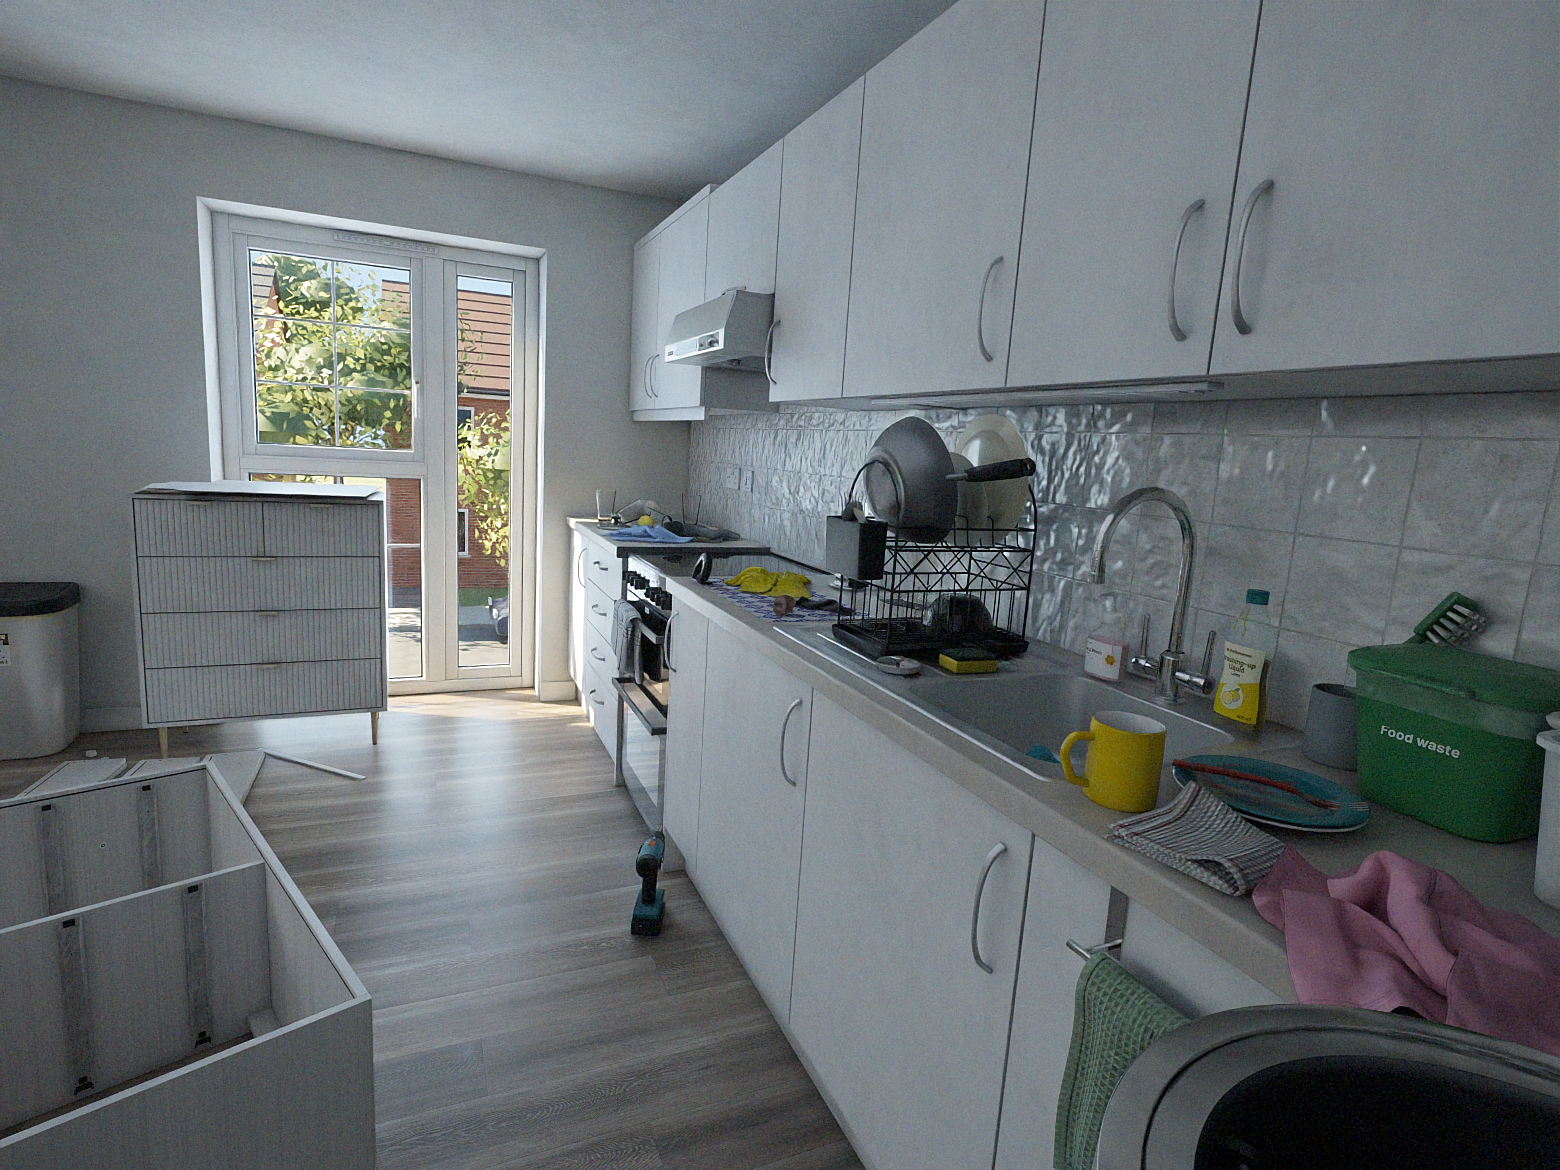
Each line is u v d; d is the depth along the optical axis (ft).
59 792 6.256
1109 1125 1.301
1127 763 3.000
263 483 10.673
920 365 5.394
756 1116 5.226
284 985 5.406
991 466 4.568
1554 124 2.390
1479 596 3.426
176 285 10.240
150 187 9.971
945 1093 3.752
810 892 5.027
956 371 5.037
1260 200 3.220
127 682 10.765
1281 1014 1.596
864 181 6.037
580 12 7.081
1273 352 3.178
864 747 4.400
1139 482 5.028
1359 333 2.888
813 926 4.994
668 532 10.396
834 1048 4.757
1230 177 3.337
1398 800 3.171
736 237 8.434
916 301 5.429
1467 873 2.726
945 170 5.119
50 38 8.236
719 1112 5.239
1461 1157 1.492
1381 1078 1.511
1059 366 4.233
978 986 3.521
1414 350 2.730
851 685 4.463
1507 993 1.947
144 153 9.893
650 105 8.966
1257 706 3.988
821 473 8.964
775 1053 5.779
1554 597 3.201
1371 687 3.215
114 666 10.677
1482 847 2.931
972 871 3.551
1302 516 4.106
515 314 12.608
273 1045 3.925
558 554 12.732
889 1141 4.207
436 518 12.630
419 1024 5.844
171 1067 5.325
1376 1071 1.510
